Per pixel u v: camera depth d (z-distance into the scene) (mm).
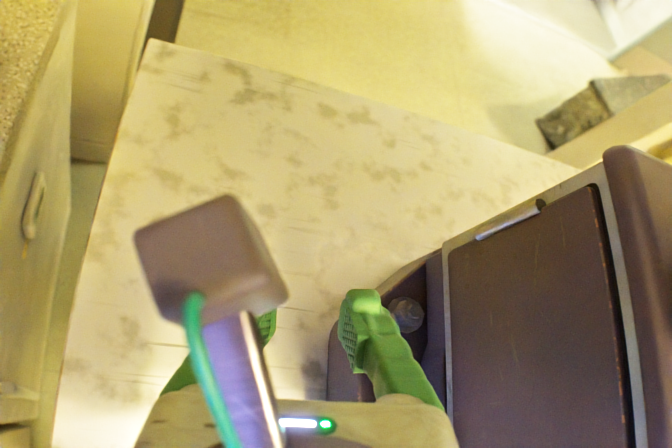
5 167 343
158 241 100
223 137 373
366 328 224
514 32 2417
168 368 295
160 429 127
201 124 368
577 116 2002
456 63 2083
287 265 357
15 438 667
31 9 375
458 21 2227
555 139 2121
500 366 250
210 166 359
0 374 514
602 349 198
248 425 109
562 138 2092
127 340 290
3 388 361
